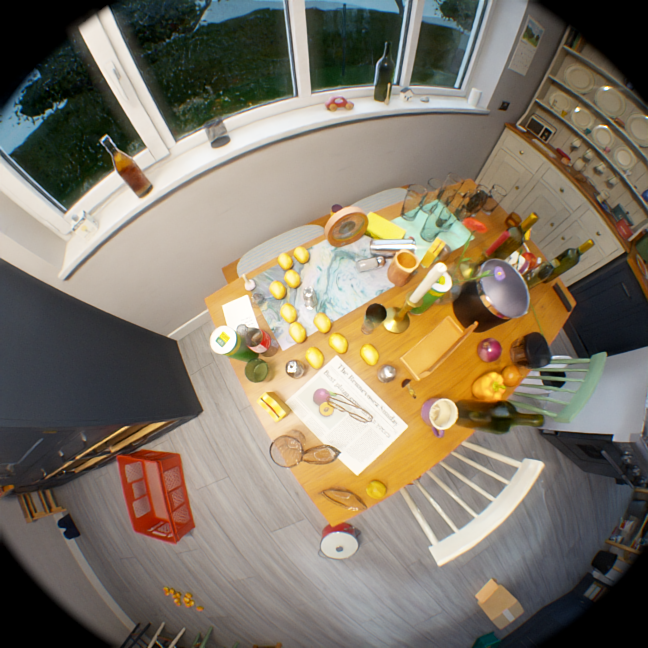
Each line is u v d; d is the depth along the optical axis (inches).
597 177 28.78
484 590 27.60
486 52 19.07
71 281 21.93
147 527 33.84
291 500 43.79
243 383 24.15
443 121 33.93
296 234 43.06
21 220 11.08
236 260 43.34
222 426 49.50
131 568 30.90
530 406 24.06
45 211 14.35
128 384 30.23
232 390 52.26
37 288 16.08
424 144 39.41
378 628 26.94
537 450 43.32
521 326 25.23
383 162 40.43
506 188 55.04
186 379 51.17
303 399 23.09
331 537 36.33
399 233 27.69
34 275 15.61
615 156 18.51
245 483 45.07
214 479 45.13
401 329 25.17
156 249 30.28
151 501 41.45
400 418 22.60
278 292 25.59
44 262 16.05
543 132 34.12
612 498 28.79
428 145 40.14
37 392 12.22
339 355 24.90
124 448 38.68
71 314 22.47
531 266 26.41
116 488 41.71
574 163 32.46
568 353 51.51
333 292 27.13
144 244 27.88
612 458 20.35
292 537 40.37
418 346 24.89
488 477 42.79
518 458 43.41
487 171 57.21
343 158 35.17
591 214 31.80
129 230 24.09
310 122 25.24
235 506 42.95
